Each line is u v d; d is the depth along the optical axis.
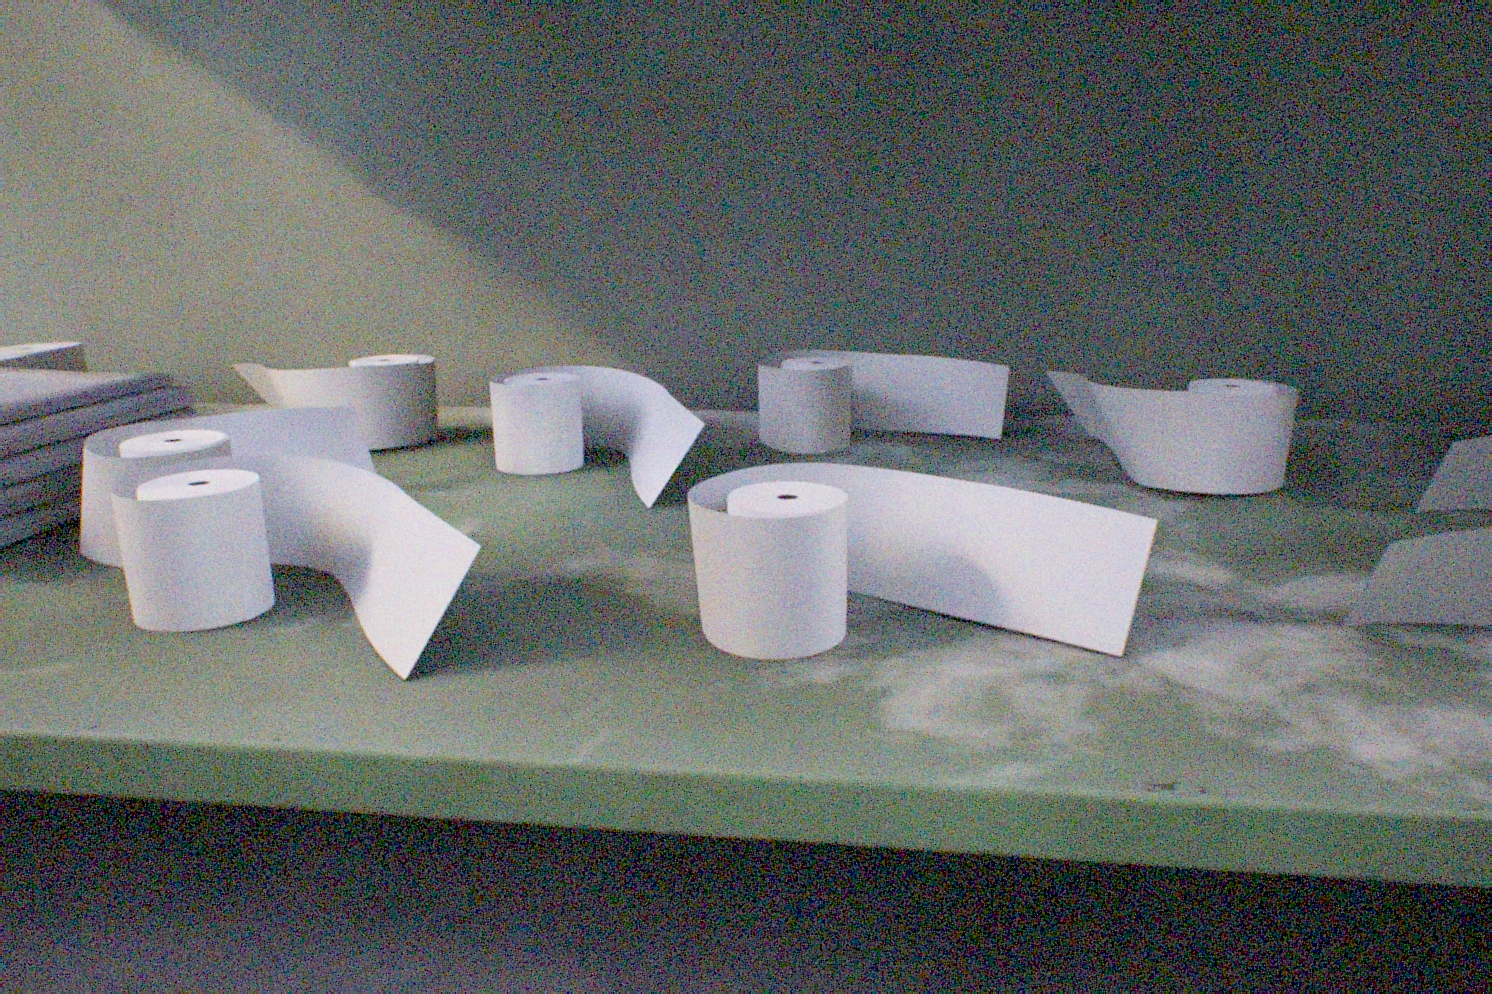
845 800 0.366
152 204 1.011
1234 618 0.492
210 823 0.718
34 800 0.748
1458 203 0.866
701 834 0.377
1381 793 0.352
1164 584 0.534
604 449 0.819
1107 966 0.578
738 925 0.613
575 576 0.555
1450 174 0.861
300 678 0.444
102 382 0.706
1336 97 0.858
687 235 0.953
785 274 0.950
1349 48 0.848
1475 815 0.340
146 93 0.985
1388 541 0.591
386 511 0.513
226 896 0.644
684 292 0.965
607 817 0.380
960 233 0.922
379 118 0.963
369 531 0.527
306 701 0.424
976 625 0.488
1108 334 0.926
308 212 0.993
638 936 0.605
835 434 0.796
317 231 0.996
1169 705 0.412
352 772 0.389
